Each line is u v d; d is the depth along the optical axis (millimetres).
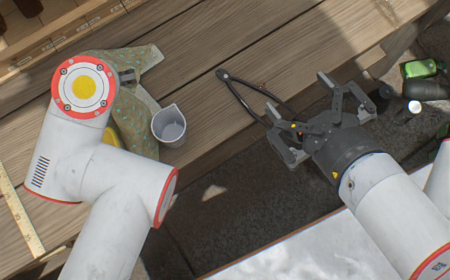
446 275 605
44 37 1161
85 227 625
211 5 1288
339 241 1090
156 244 1890
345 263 1074
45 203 1113
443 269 567
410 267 537
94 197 657
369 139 654
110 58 1123
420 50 2179
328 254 1080
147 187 650
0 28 1108
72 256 601
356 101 732
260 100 1205
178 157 1155
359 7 1293
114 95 672
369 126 2061
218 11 1282
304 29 1270
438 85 2032
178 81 1217
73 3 1261
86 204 1114
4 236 1085
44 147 666
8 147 1154
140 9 1281
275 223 1924
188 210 1936
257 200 1953
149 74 1222
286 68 1233
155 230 1907
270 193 1963
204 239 1899
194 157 1156
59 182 659
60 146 662
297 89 1216
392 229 563
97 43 1247
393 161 628
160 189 650
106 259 594
